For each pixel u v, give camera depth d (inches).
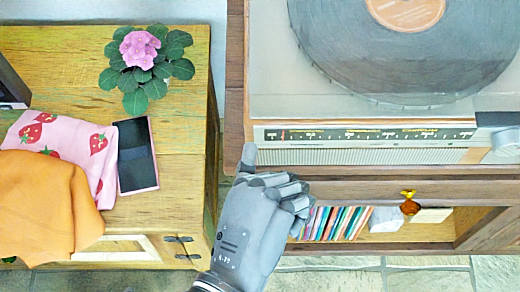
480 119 25.39
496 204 37.39
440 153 29.49
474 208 49.92
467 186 34.95
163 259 51.64
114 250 48.55
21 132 40.80
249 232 20.13
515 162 30.66
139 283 58.51
